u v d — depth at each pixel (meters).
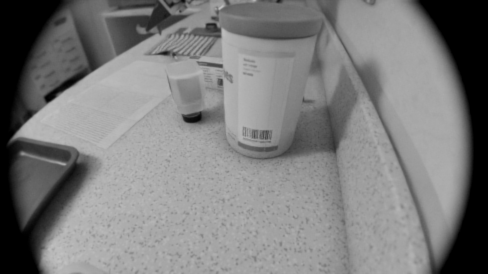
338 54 0.342
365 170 0.187
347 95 0.271
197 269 0.182
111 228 0.207
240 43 0.184
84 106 0.377
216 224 0.214
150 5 1.289
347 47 0.381
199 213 0.223
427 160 0.138
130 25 1.523
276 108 0.222
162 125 0.333
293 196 0.239
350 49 0.361
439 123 0.129
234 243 0.200
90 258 0.183
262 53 0.181
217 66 0.382
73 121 0.342
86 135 0.314
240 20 0.168
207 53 0.567
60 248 0.187
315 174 0.262
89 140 0.306
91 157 0.281
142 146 0.298
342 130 0.273
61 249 0.186
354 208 0.197
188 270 0.181
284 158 0.282
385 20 0.225
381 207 0.149
